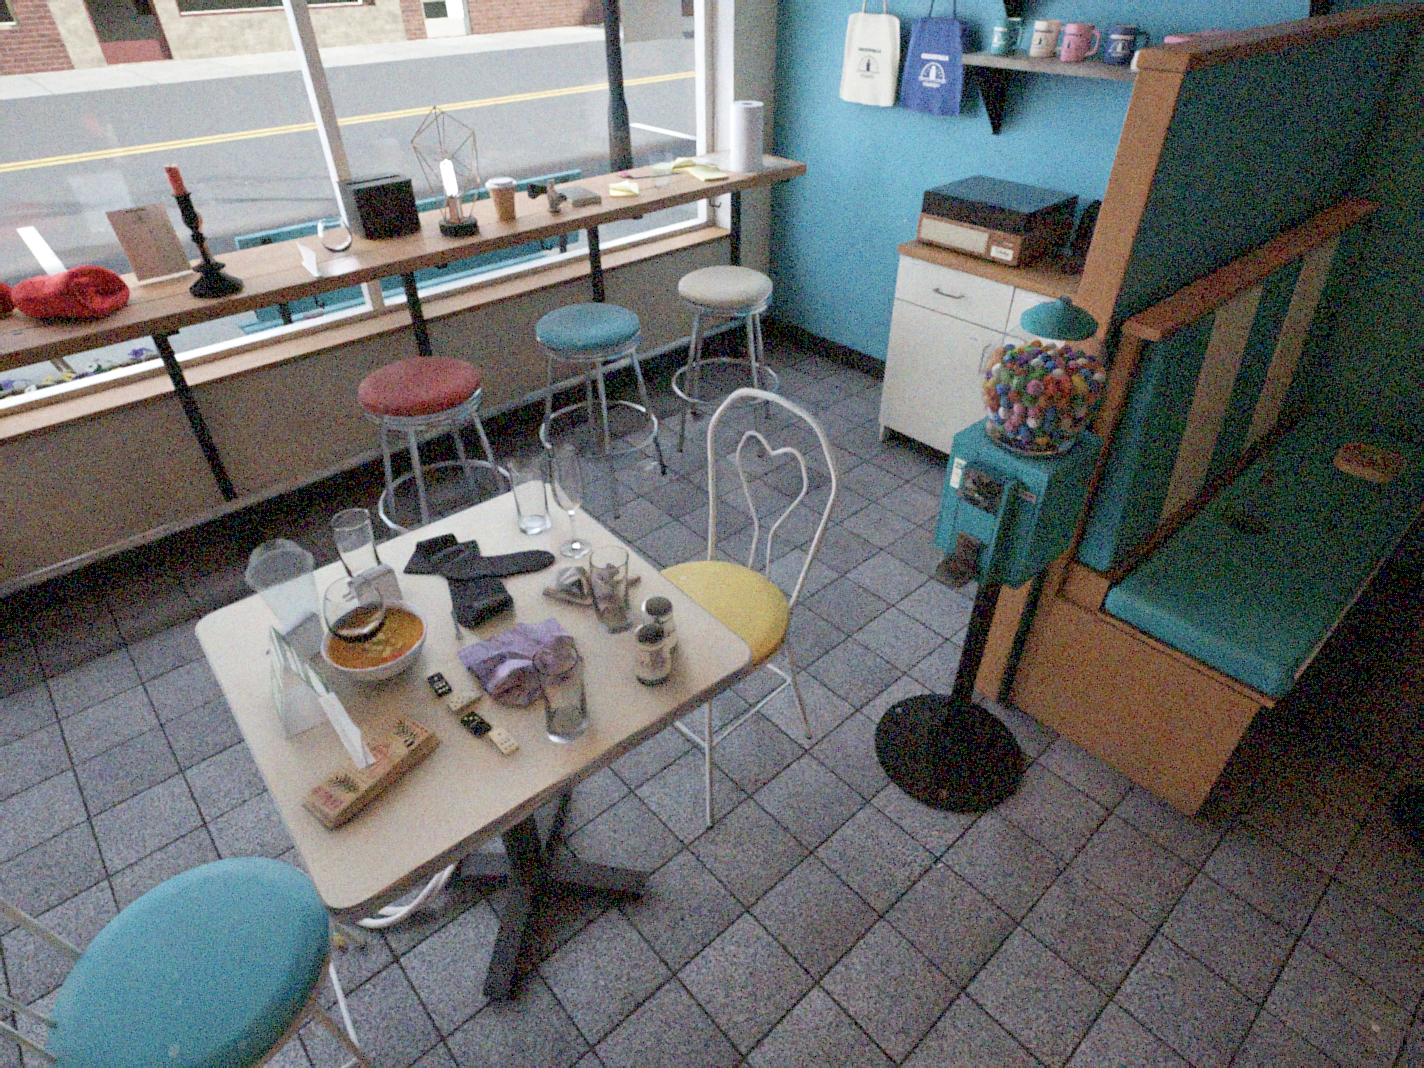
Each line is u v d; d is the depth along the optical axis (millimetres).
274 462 2837
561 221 2666
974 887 1790
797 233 3807
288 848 1882
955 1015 1578
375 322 2919
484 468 3204
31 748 2120
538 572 1493
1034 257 2669
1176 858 1839
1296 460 2264
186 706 2231
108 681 2308
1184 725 1831
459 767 1146
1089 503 1810
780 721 2168
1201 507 2141
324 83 2534
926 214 2783
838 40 3232
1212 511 2072
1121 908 1747
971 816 1931
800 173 3283
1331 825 1902
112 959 1225
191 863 1853
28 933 1726
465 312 3036
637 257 3469
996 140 2922
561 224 2667
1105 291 1534
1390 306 2279
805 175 3632
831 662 2340
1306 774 2016
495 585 1453
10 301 2035
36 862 1859
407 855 1037
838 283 3745
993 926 1718
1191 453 1924
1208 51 1319
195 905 1291
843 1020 1573
